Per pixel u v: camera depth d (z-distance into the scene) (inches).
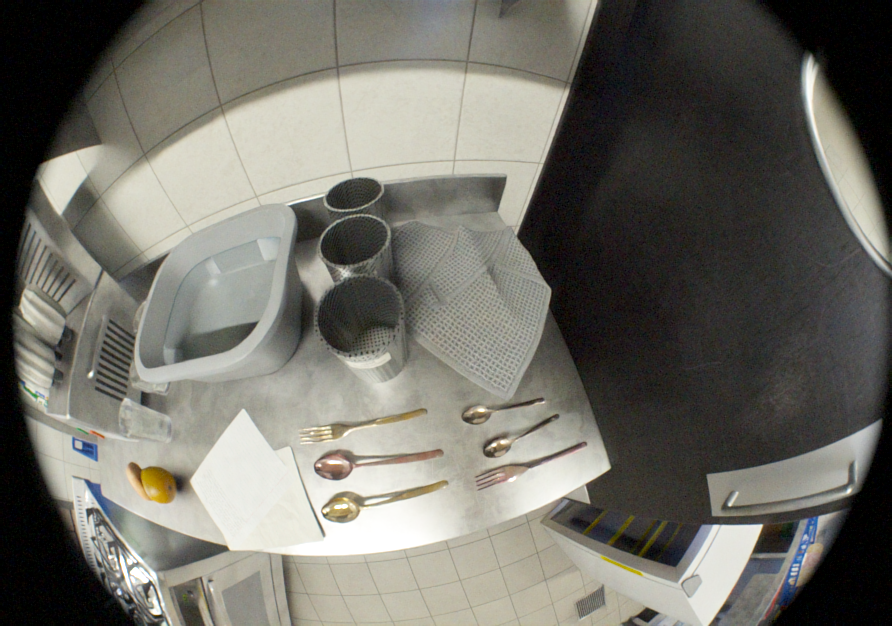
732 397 8.90
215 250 12.70
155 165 6.50
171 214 10.28
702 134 7.41
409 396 13.67
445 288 17.16
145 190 7.11
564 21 7.44
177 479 7.61
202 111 6.34
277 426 11.62
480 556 32.10
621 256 17.96
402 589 27.03
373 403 13.23
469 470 11.99
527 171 19.49
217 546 12.46
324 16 5.37
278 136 10.87
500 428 13.28
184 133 6.58
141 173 5.93
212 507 7.72
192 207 11.18
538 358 15.60
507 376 14.72
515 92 12.69
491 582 29.09
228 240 12.74
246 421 11.28
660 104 9.12
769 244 5.63
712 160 7.61
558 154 17.73
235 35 3.64
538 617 23.76
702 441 10.94
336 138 12.80
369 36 7.48
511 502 11.21
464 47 9.34
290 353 13.32
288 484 10.07
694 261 11.34
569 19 7.23
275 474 10.18
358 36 7.27
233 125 8.51
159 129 4.89
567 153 17.72
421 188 18.09
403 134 14.17
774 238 5.20
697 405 11.82
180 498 6.97
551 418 13.68
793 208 3.38
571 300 26.10
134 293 11.98
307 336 14.60
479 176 18.41
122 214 6.48
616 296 19.49
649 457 16.22
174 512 6.10
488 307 16.87
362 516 10.04
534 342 16.00
